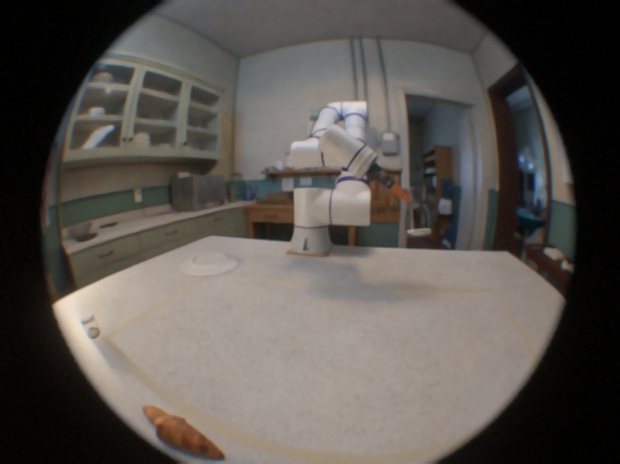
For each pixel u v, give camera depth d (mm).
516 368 187
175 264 846
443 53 1775
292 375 333
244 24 1690
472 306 480
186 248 1083
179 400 226
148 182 1627
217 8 1213
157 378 258
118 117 917
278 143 2707
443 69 1861
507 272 636
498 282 577
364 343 417
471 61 1643
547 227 899
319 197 958
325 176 2627
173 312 495
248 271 816
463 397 204
